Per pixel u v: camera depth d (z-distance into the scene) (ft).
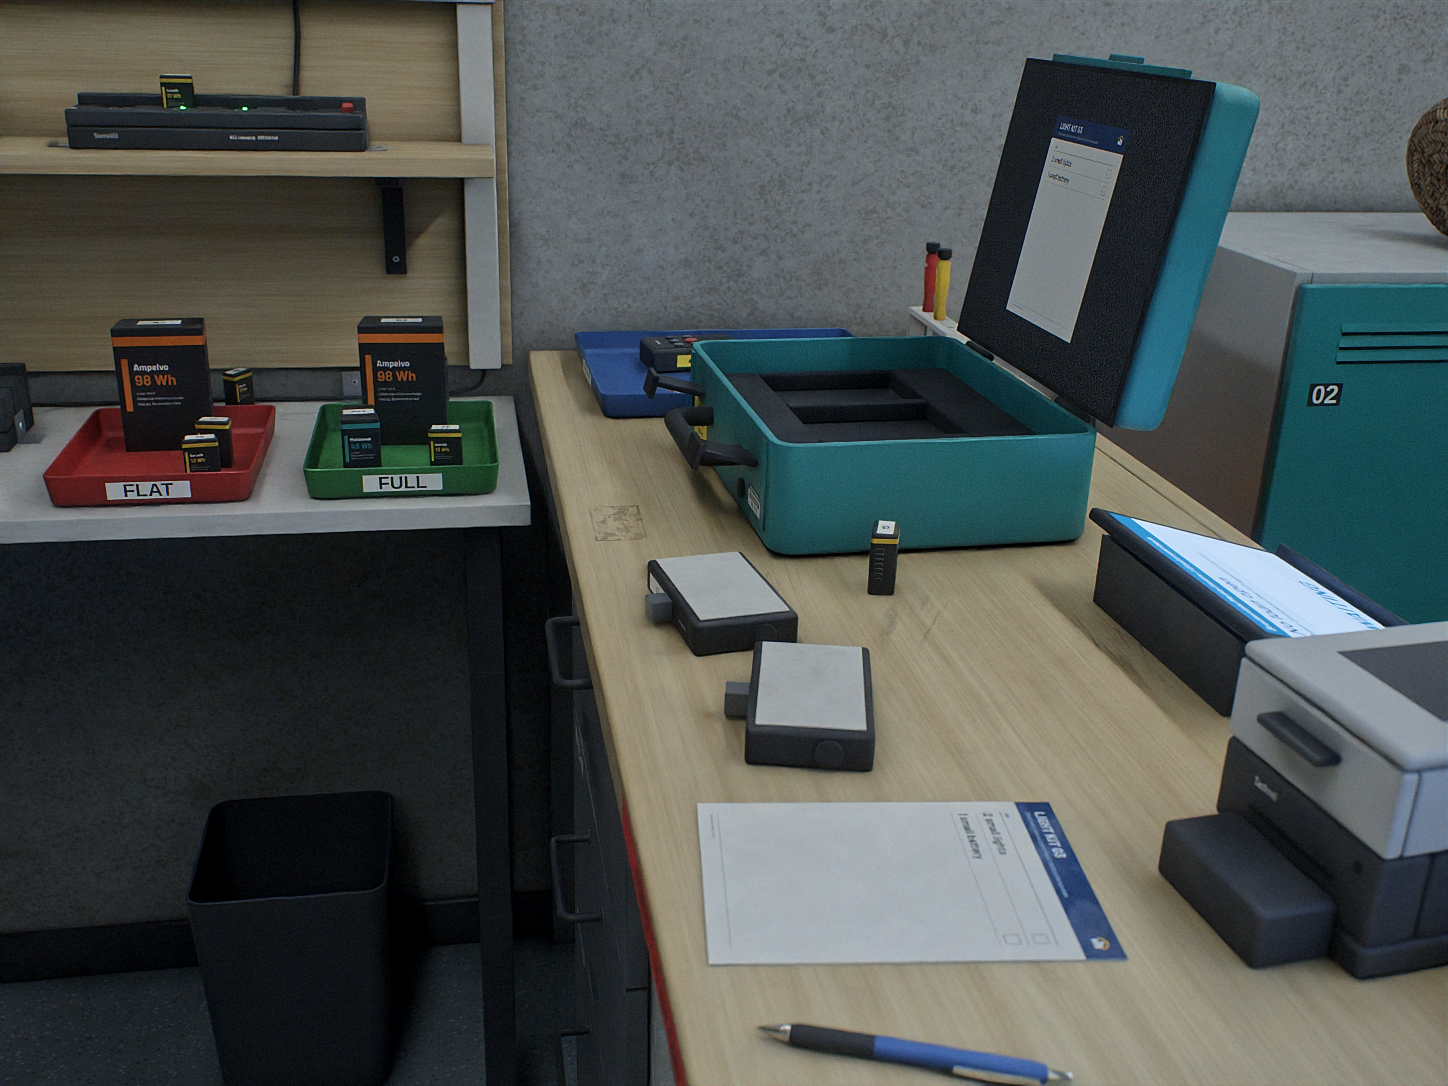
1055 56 4.597
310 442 5.070
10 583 6.102
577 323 6.132
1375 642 2.540
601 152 5.889
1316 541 5.400
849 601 3.694
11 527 4.601
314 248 5.787
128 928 6.764
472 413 5.641
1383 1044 2.180
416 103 5.655
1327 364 5.132
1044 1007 2.236
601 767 4.063
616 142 5.886
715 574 3.600
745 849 2.613
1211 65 6.217
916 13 5.913
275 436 5.502
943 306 5.793
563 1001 6.758
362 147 5.290
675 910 2.441
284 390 6.012
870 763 2.879
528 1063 6.365
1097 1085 2.079
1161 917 2.464
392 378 5.304
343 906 5.771
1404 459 5.337
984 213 6.277
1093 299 4.165
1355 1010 2.252
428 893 7.034
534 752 6.853
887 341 5.027
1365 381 5.185
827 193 6.120
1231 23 6.165
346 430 4.913
